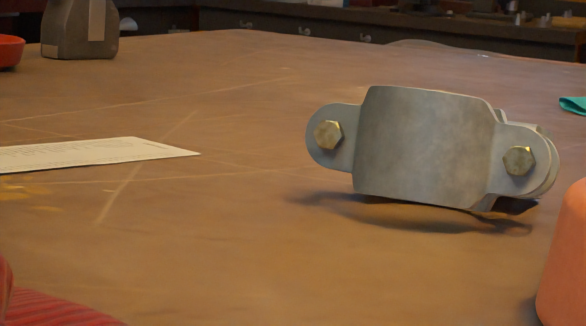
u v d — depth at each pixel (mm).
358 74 1224
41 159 663
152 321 410
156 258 488
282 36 1615
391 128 568
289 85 1090
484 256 532
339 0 4180
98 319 345
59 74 1041
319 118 603
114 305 424
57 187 603
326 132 595
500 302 464
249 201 605
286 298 448
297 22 4238
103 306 422
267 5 4237
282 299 446
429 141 561
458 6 4324
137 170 660
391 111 569
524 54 3928
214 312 425
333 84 1123
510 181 568
